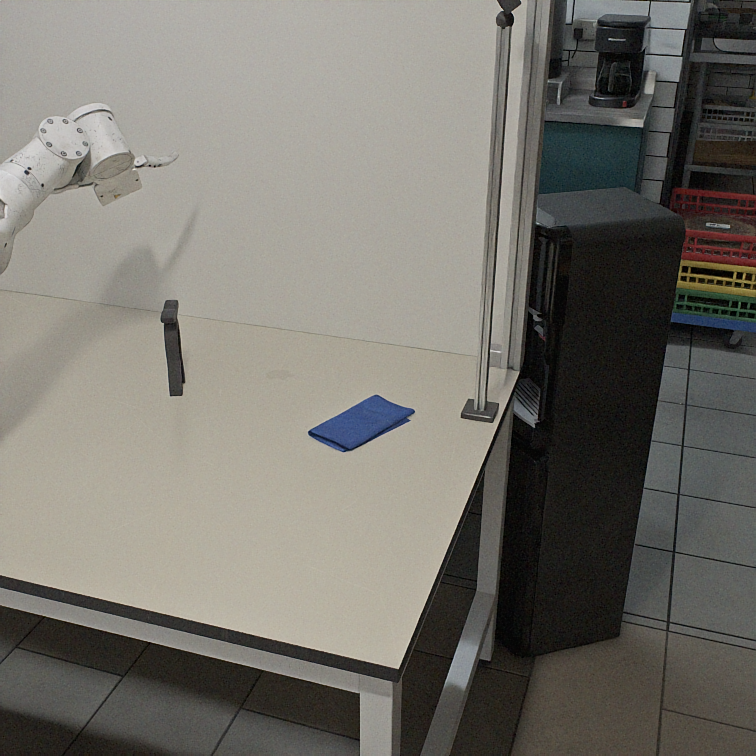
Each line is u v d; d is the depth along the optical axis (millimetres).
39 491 1485
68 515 1428
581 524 2100
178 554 1346
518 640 2214
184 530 1397
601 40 3541
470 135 1734
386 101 1754
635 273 1841
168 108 1895
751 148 5340
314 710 2101
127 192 1648
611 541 2154
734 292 3654
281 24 1750
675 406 3369
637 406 1996
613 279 1832
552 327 1858
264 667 1237
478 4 1630
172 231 2020
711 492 2883
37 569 1314
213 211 1968
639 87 3716
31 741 2018
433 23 1666
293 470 1544
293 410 1724
